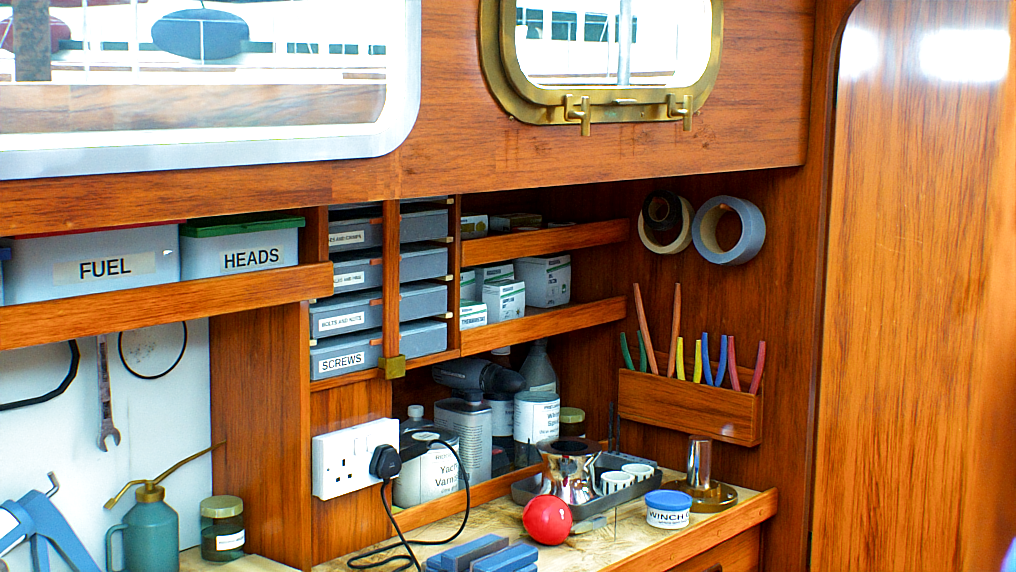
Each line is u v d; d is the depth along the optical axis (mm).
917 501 2307
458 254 1994
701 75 1838
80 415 1754
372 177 1459
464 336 2021
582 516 2056
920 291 2232
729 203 2134
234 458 1896
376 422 1903
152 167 1235
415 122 1493
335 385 1830
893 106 2140
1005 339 309
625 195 2328
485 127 1574
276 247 1687
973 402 2334
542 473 2126
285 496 1829
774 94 2005
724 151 1930
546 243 2150
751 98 1962
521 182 1630
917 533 2319
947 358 2287
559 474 2094
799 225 2112
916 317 2237
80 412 1754
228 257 1630
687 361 2278
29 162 1140
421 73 1491
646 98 1755
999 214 307
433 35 1496
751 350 2196
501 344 2092
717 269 2222
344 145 1415
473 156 1566
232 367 1875
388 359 1877
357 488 1865
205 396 1910
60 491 1745
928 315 2249
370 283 1867
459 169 1552
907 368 2246
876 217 2160
